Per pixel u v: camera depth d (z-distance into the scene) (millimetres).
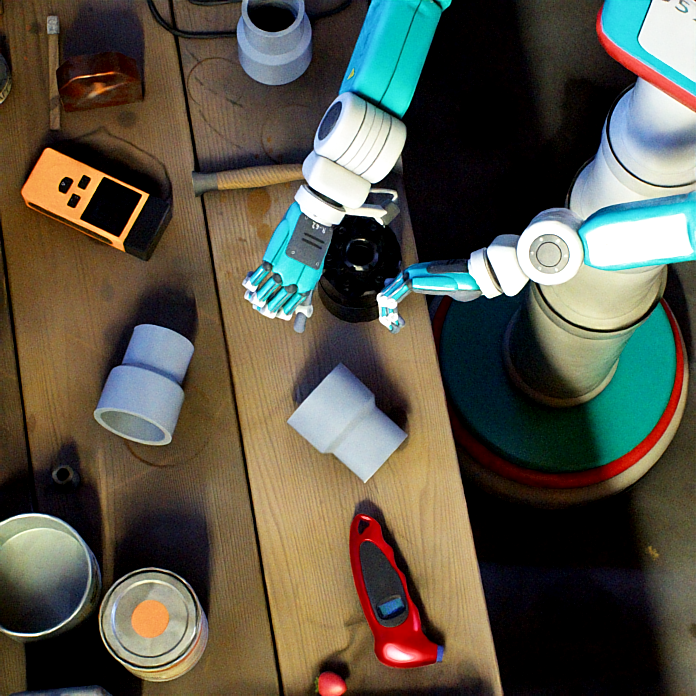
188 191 1710
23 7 1763
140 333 1610
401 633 1561
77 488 1623
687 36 1355
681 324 2584
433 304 2493
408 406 1652
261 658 1581
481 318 2422
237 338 1668
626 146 1657
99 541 1609
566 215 1492
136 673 1543
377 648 1563
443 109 2675
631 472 2427
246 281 1436
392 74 1419
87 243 1692
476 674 1581
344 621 1592
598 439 2375
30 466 1636
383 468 1634
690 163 1637
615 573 2475
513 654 2440
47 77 1741
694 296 2596
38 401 1646
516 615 2456
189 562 1605
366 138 1395
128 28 1759
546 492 2415
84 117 1730
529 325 2189
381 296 1540
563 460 2366
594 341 2094
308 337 1669
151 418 1566
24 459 1630
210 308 1676
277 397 1652
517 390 2393
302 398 1652
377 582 1574
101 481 1625
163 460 1632
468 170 2647
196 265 1688
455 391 2391
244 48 1701
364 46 1434
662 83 1443
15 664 1576
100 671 1575
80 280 1681
